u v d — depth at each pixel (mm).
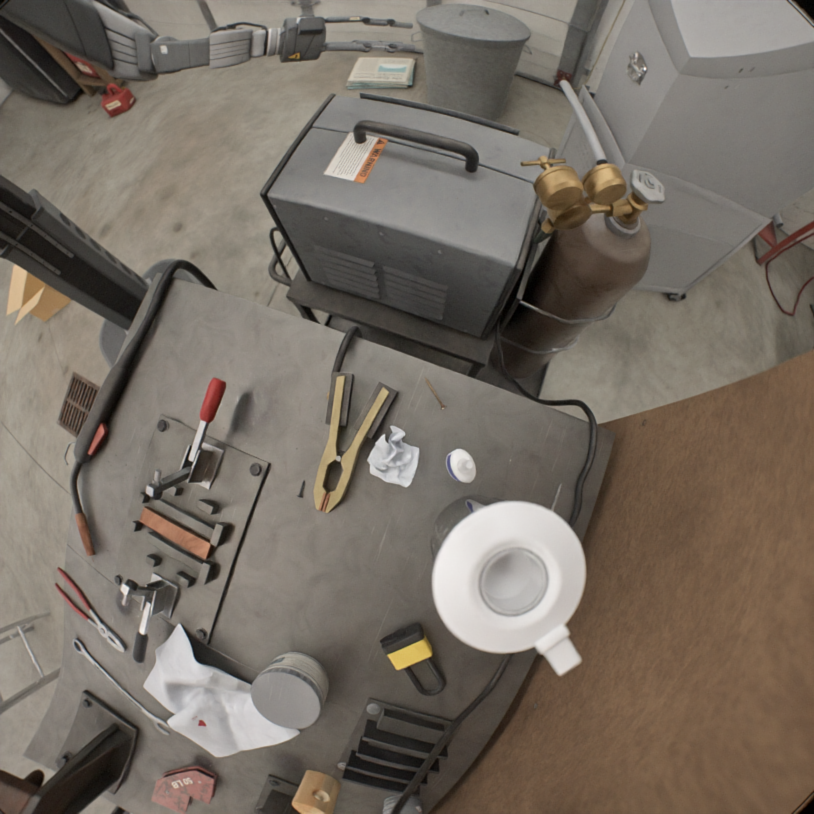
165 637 490
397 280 754
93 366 1456
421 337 914
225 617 496
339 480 523
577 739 319
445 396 536
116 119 1765
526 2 1084
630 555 435
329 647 488
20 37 1573
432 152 607
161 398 546
